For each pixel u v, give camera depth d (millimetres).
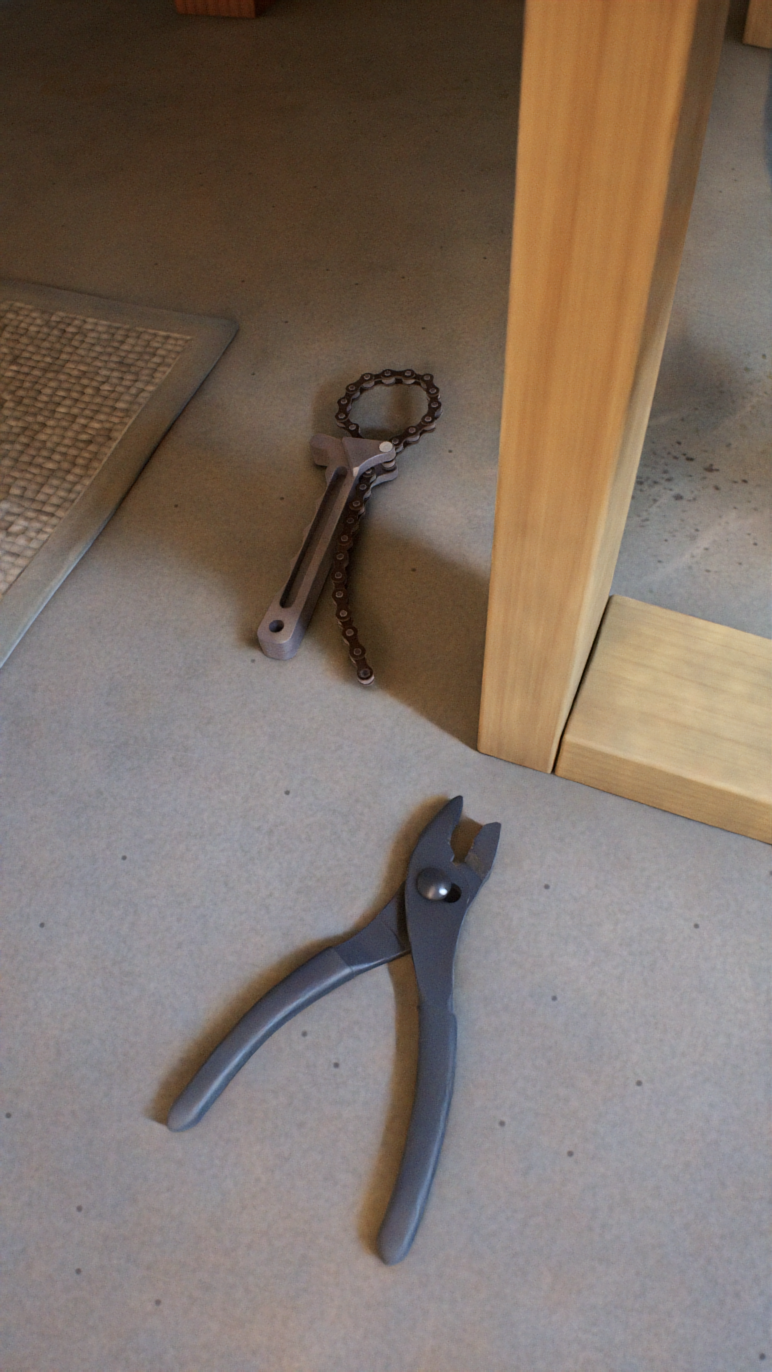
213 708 505
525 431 305
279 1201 383
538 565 354
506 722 449
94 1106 406
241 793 479
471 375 624
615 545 417
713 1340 345
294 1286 366
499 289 670
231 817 473
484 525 558
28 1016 427
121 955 440
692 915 435
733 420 593
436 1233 374
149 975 435
